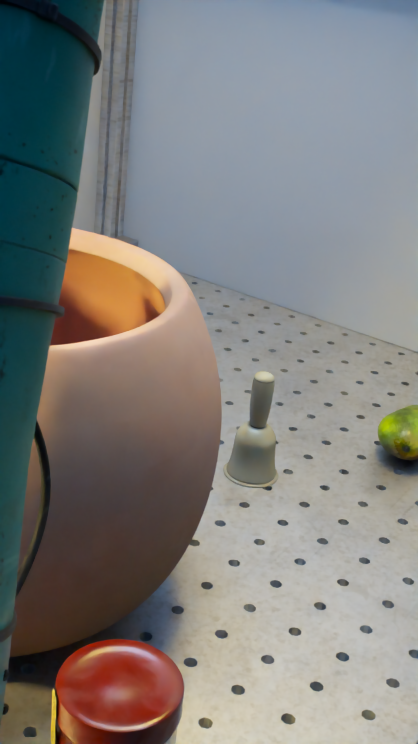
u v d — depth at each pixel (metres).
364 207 1.539
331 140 1.537
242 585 0.974
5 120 0.358
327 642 0.910
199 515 0.842
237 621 0.924
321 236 1.600
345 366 1.486
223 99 1.627
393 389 1.429
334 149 1.538
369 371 1.479
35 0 0.360
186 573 0.982
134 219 1.817
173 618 0.918
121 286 0.972
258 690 0.844
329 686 0.858
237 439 1.142
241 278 1.718
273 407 1.336
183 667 0.860
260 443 1.129
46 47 0.365
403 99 1.449
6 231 0.361
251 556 1.020
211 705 0.823
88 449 0.700
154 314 0.965
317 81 1.519
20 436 0.382
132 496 0.733
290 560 1.021
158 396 0.738
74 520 0.709
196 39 1.621
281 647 0.897
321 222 1.592
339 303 1.619
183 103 1.675
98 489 0.711
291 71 1.540
